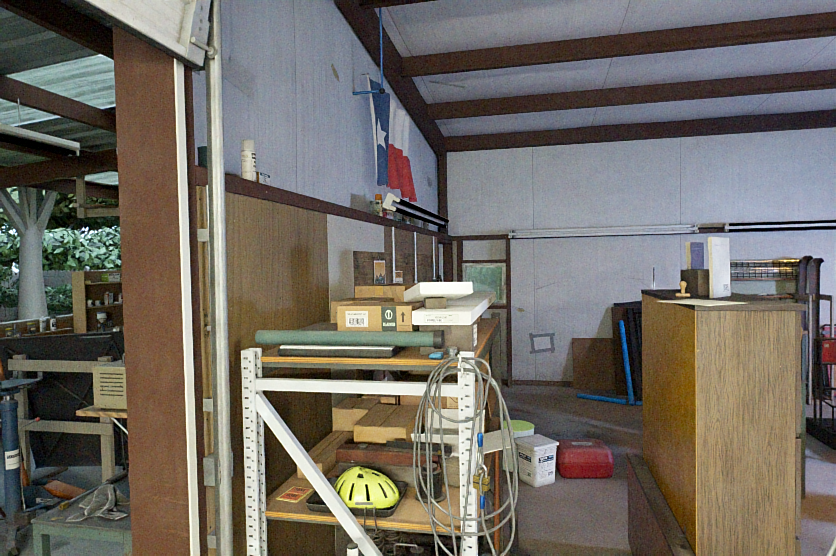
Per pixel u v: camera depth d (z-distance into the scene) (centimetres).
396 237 478.6
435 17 464.6
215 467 195.2
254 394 209.1
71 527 211.5
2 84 399.1
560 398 723.7
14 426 372.3
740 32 479.9
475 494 194.3
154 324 192.2
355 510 208.1
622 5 448.2
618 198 768.5
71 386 476.8
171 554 193.9
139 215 192.0
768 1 441.7
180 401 190.9
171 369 191.3
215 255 194.8
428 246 620.5
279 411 257.5
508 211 802.9
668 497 269.5
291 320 271.4
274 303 254.0
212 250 193.8
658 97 615.1
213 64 192.4
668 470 268.7
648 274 763.5
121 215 193.6
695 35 487.8
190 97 193.7
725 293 261.3
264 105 289.9
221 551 198.4
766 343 214.5
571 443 474.4
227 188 216.2
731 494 219.1
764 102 663.0
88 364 443.2
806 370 686.4
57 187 724.6
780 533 215.7
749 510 217.9
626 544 352.7
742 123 712.5
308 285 292.2
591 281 781.1
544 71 571.1
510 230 775.9
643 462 325.9
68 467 509.8
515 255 803.3
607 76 588.5
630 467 330.6
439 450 235.2
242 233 227.1
